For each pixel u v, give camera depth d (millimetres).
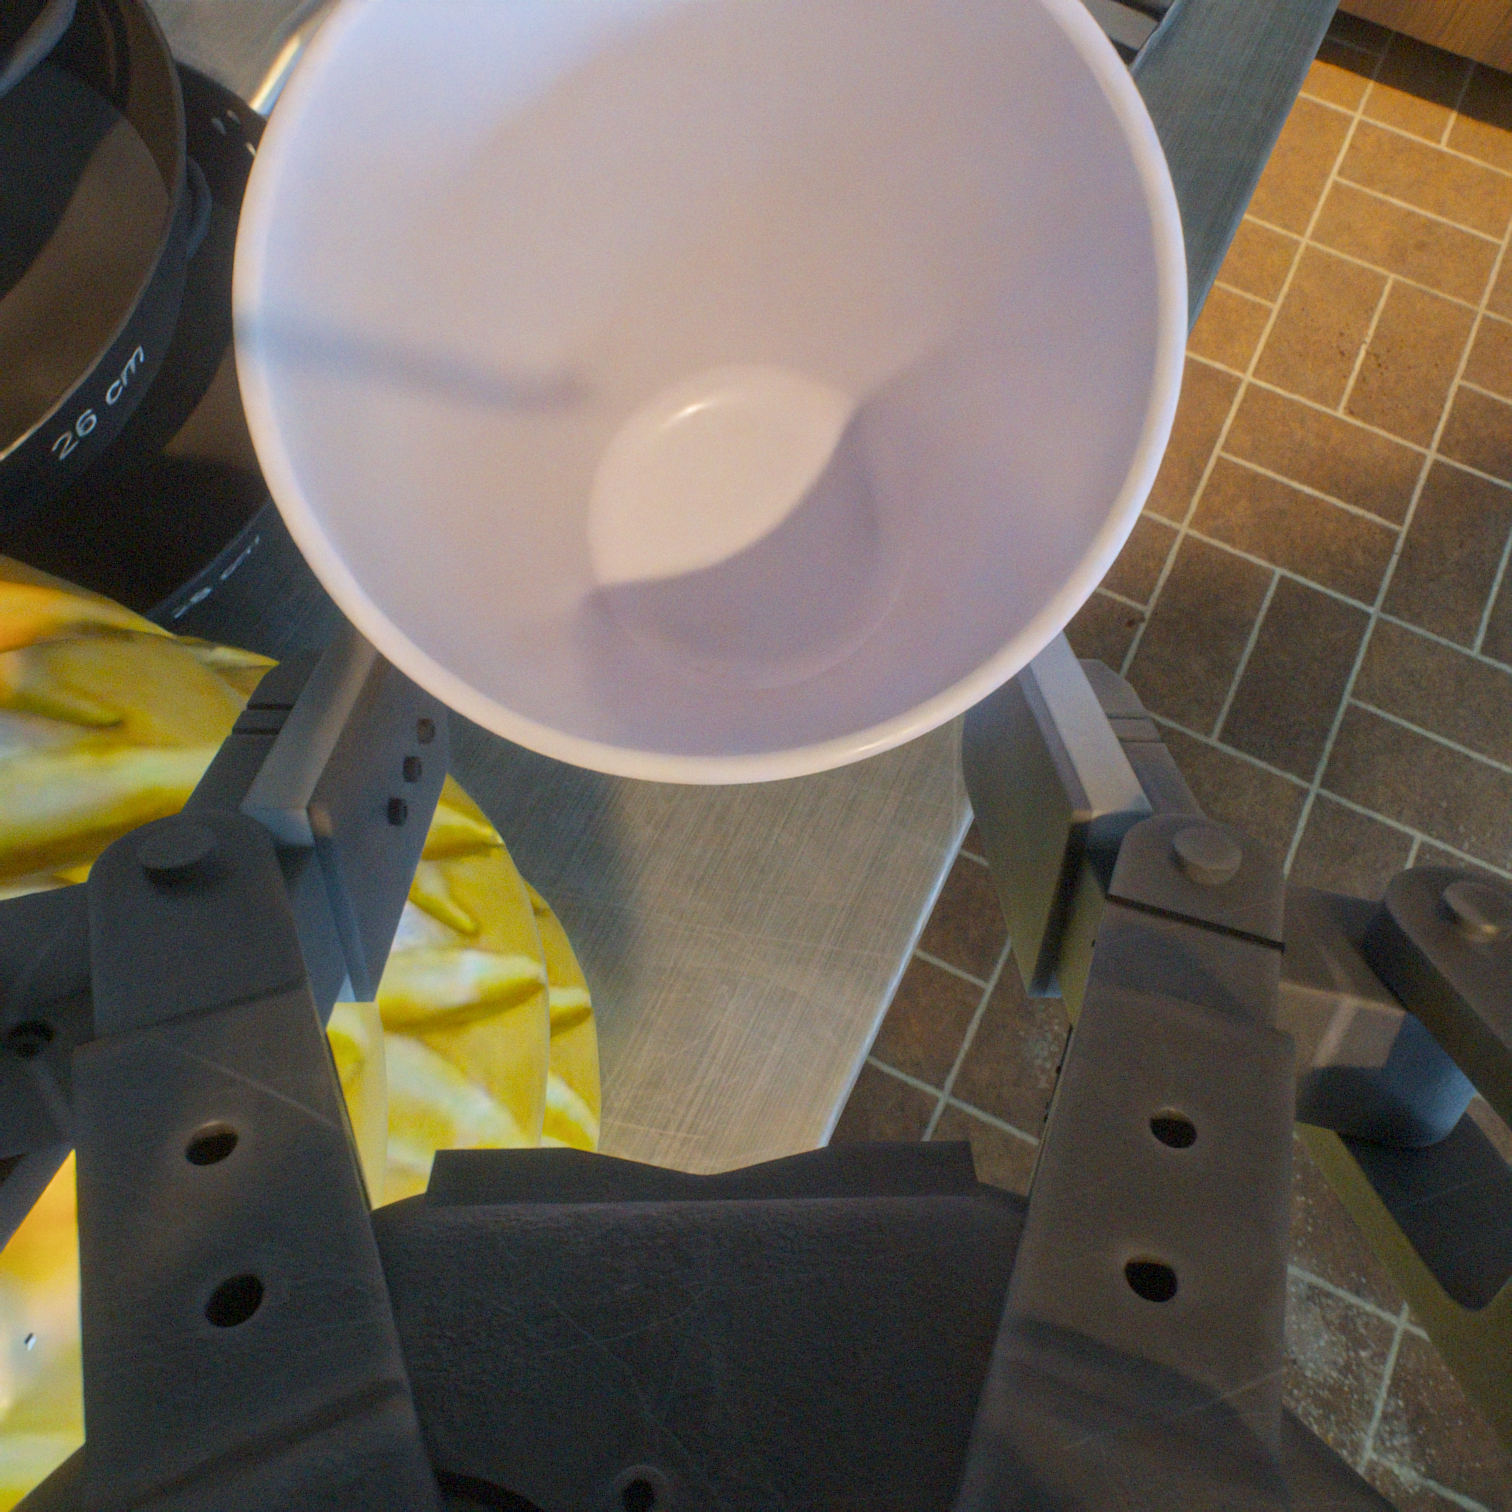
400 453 120
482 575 133
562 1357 55
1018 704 109
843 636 194
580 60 114
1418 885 85
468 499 138
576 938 407
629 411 188
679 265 157
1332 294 1627
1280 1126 61
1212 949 78
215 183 461
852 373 181
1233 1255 54
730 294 167
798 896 415
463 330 133
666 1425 53
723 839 420
